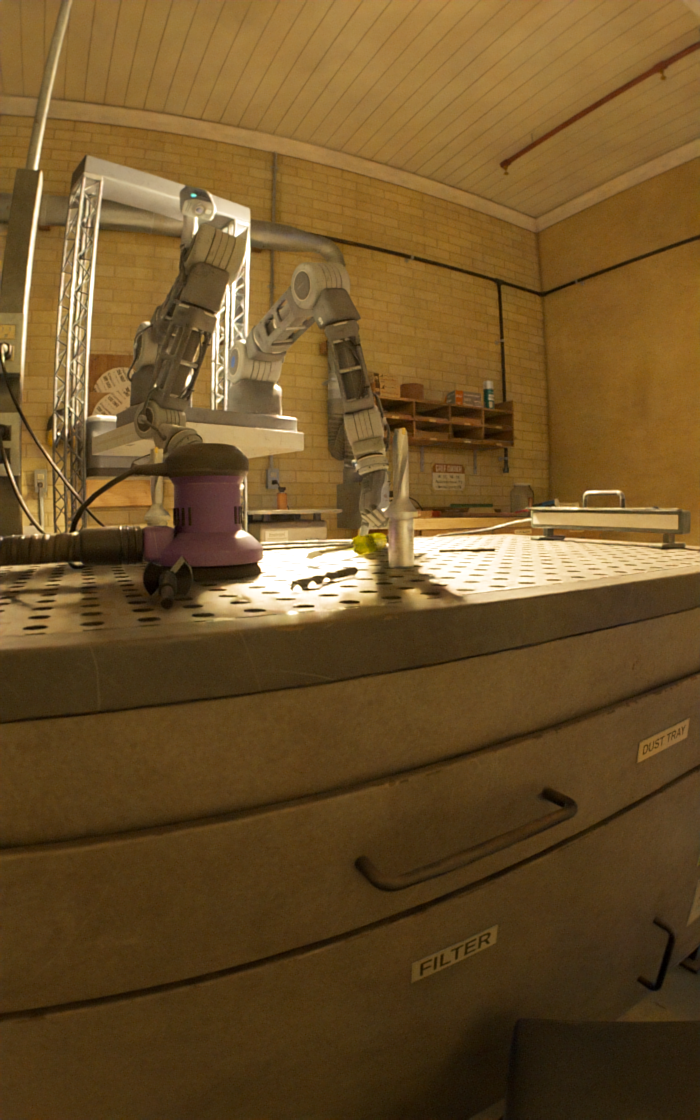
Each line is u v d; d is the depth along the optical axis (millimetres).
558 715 494
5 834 282
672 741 577
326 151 2944
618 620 521
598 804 519
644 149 2694
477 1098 494
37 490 2407
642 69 2019
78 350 1375
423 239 3362
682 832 624
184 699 330
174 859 320
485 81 2282
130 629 342
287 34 1967
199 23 1845
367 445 1095
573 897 519
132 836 311
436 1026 444
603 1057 387
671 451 3049
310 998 374
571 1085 361
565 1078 370
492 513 3019
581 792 502
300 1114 378
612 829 538
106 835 312
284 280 2952
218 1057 338
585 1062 385
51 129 2265
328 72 2249
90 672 303
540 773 470
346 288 1091
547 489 3979
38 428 2426
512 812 457
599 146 2742
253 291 2875
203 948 331
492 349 3669
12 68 1895
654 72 1932
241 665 346
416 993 426
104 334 2534
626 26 1757
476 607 432
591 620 500
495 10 1785
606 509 1054
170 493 2755
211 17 1817
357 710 392
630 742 535
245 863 343
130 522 2670
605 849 536
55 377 1367
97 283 2490
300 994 369
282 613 424
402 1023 422
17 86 2029
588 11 1712
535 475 3913
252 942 348
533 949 498
